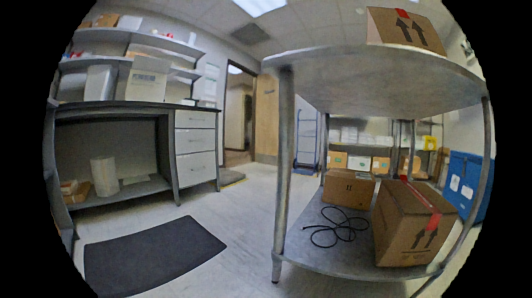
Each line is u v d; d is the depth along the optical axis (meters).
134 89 0.649
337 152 1.877
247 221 0.918
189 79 1.522
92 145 0.567
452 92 0.104
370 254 0.294
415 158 1.206
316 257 0.345
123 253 0.283
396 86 0.261
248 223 0.893
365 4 0.718
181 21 1.141
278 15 1.329
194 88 1.671
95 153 0.607
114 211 0.566
